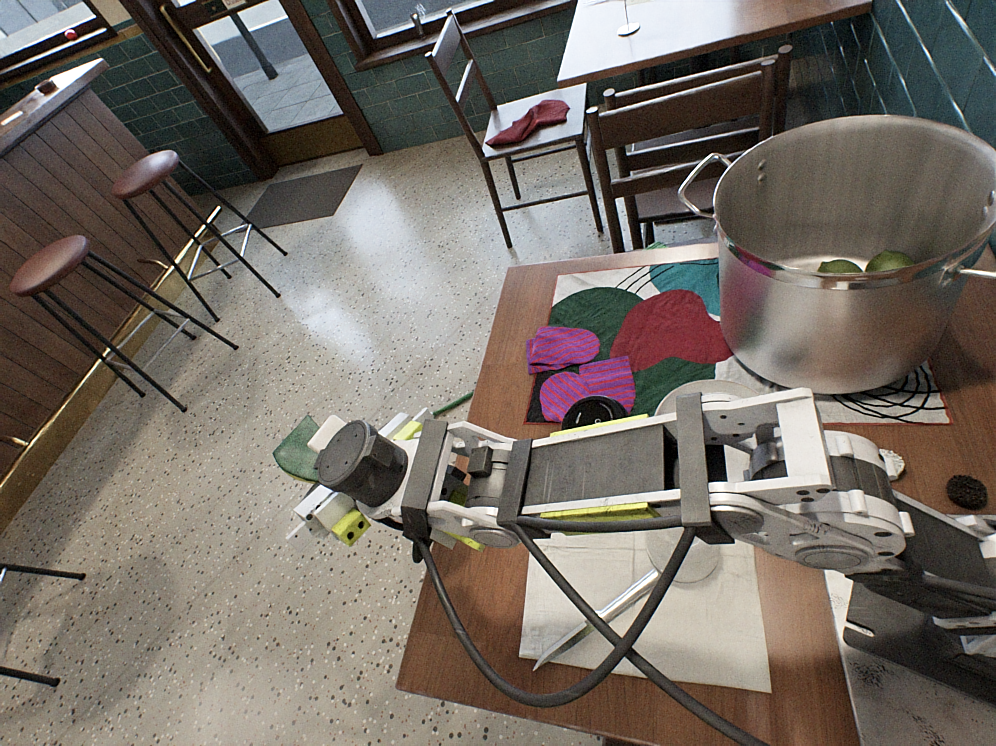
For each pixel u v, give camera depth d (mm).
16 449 2420
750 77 1105
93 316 2739
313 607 1644
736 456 722
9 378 2407
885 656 540
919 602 392
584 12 1845
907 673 535
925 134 653
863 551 329
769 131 1175
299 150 3705
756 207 792
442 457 434
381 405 2075
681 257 992
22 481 2446
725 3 1542
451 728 1318
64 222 2635
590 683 314
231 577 1815
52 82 2533
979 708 504
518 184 2707
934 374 710
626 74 2764
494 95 2993
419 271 2533
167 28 3114
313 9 2812
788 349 684
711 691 584
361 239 2891
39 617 1994
